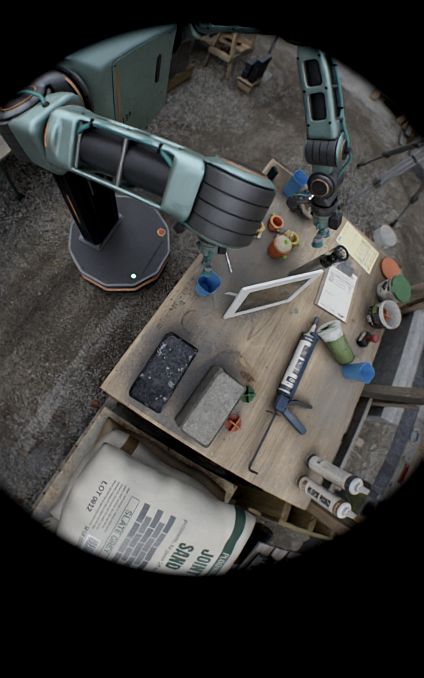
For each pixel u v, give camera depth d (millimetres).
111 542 564
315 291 914
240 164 258
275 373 809
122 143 278
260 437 752
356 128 2463
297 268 852
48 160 309
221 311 812
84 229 1102
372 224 2152
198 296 805
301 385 821
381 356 1164
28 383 1277
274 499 963
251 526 687
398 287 905
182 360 652
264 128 2090
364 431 1680
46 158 315
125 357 714
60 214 1517
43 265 1429
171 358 646
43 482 1182
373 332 941
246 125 2050
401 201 2356
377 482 1622
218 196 260
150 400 613
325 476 665
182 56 1715
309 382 830
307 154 487
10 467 1151
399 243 2192
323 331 832
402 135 2714
